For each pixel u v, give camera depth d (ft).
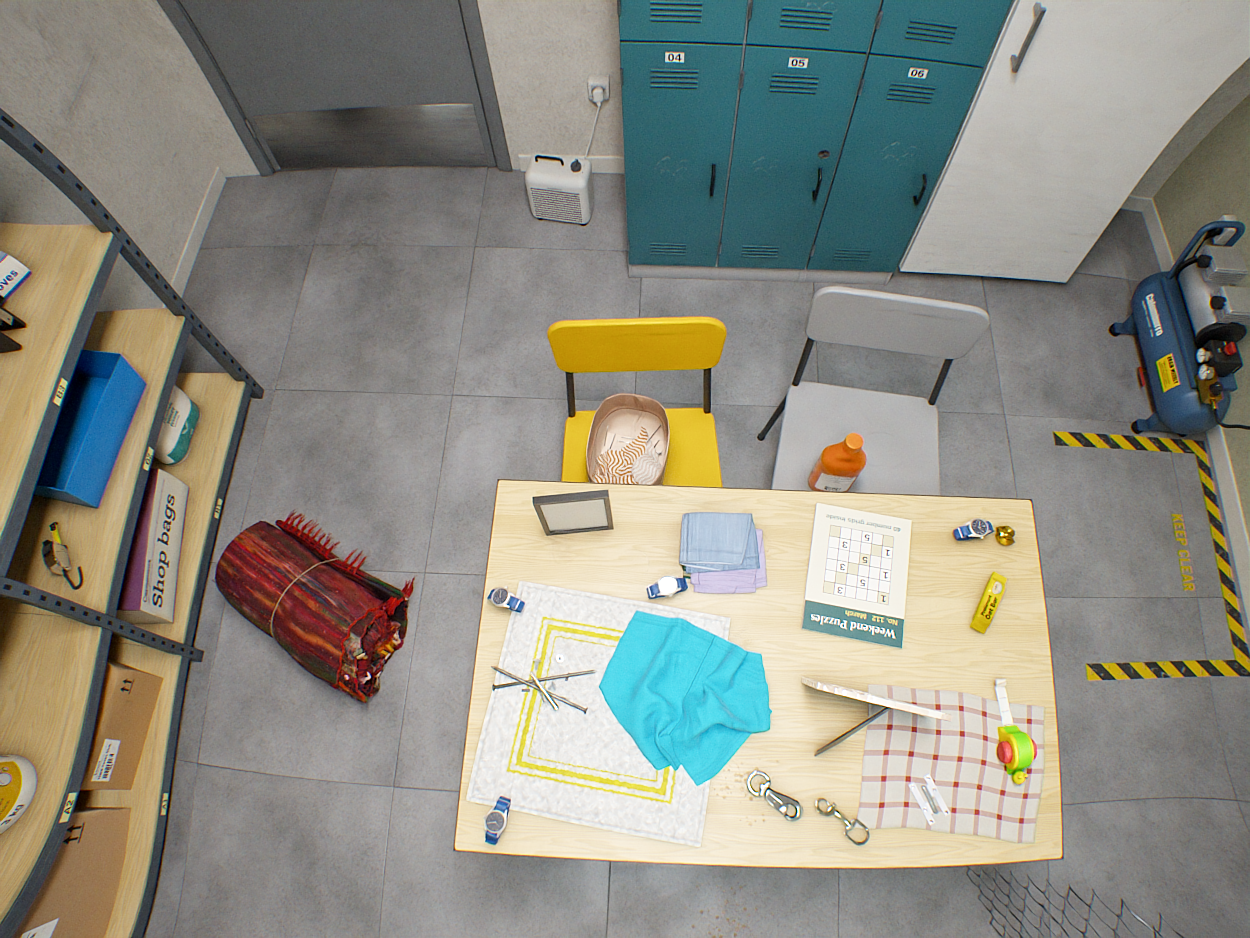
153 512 6.573
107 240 5.315
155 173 7.763
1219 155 7.555
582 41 7.416
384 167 9.219
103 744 5.750
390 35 7.331
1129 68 5.430
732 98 6.129
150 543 6.502
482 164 9.101
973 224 7.416
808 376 8.043
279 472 7.713
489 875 6.311
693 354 5.554
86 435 5.534
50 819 4.940
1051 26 5.162
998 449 7.700
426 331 8.315
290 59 7.548
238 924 6.108
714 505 4.953
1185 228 8.067
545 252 8.691
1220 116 7.539
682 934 6.118
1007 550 4.813
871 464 6.024
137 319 6.514
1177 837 6.245
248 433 7.885
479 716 4.481
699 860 4.177
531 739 4.416
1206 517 7.384
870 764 4.346
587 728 4.433
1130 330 8.060
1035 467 7.621
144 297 7.867
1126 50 5.295
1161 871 6.146
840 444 5.337
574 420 6.206
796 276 8.394
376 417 7.932
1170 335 7.134
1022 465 7.630
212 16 6.980
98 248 5.289
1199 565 7.194
